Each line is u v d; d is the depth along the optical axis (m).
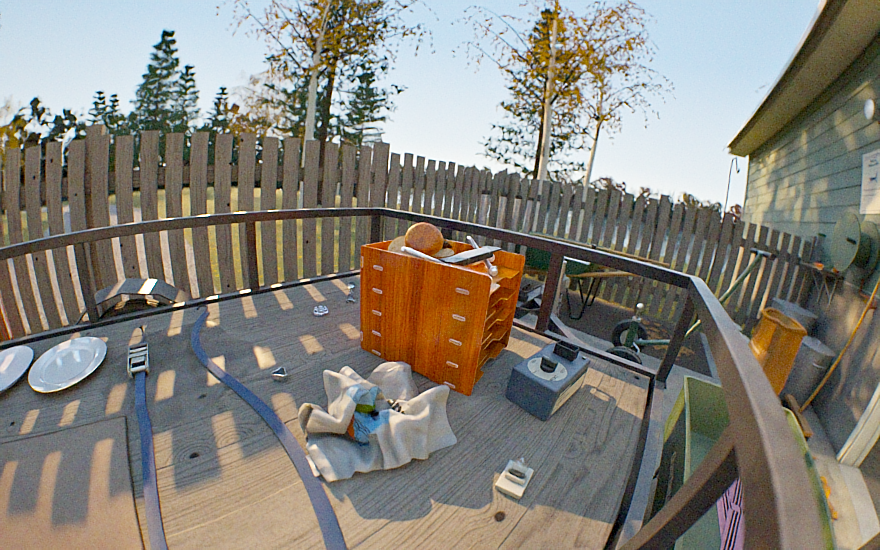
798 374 0.948
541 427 0.506
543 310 0.883
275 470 0.344
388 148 1.952
